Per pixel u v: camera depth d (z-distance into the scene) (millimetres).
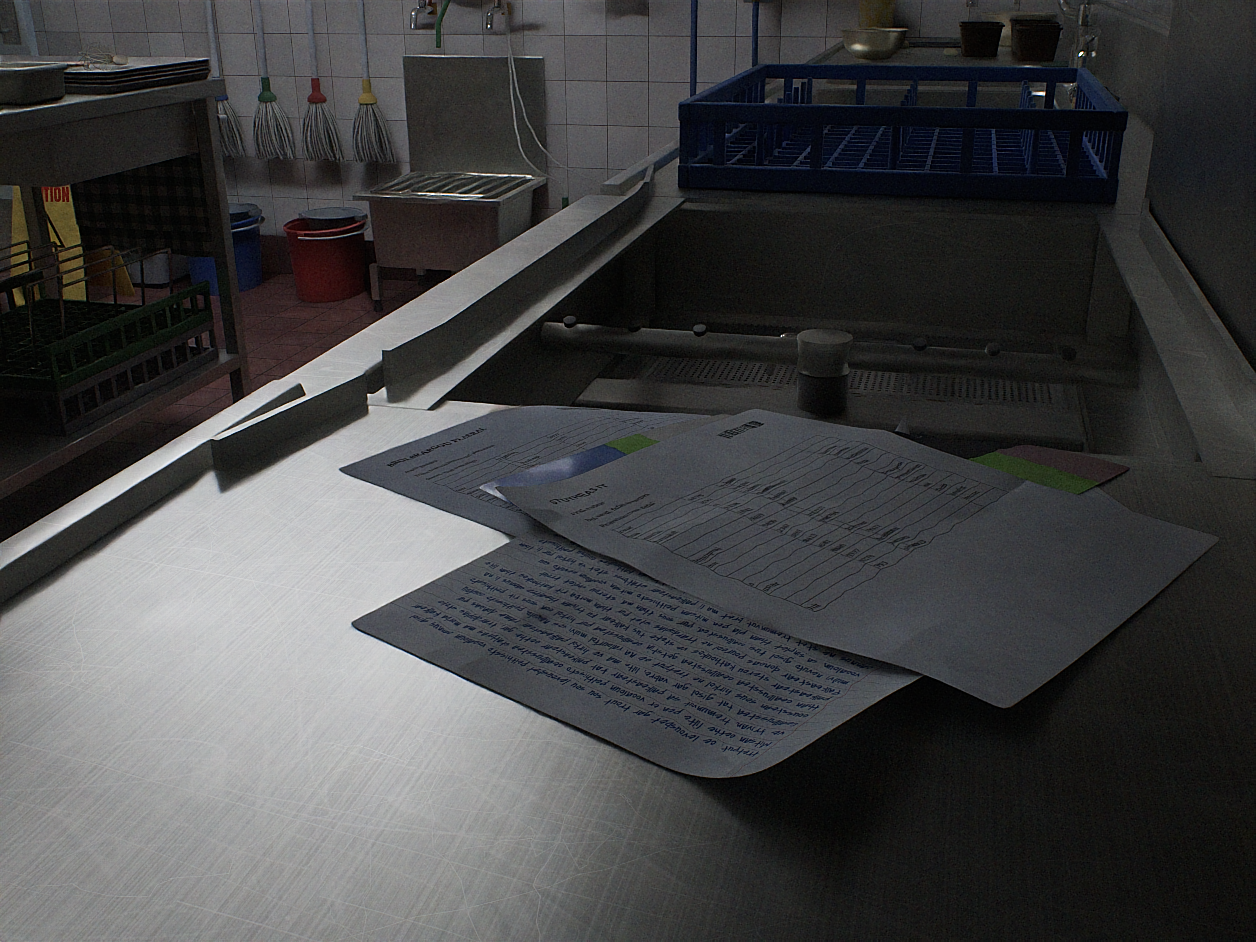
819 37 4179
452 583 556
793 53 4219
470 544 594
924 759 432
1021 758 432
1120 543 583
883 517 612
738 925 359
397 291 4739
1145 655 495
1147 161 1681
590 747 440
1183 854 385
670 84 4361
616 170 4522
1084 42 2451
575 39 4388
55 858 388
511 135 4562
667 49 4320
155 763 433
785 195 1461
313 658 498
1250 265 822
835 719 437
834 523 605
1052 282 1349
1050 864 382
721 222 1418
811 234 1397
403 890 373
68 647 507
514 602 539
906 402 1113
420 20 4505
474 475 672
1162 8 2028
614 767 429
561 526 599
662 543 579
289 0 4604
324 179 4830
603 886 374
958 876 377
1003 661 480
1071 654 489
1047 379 1036
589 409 802
